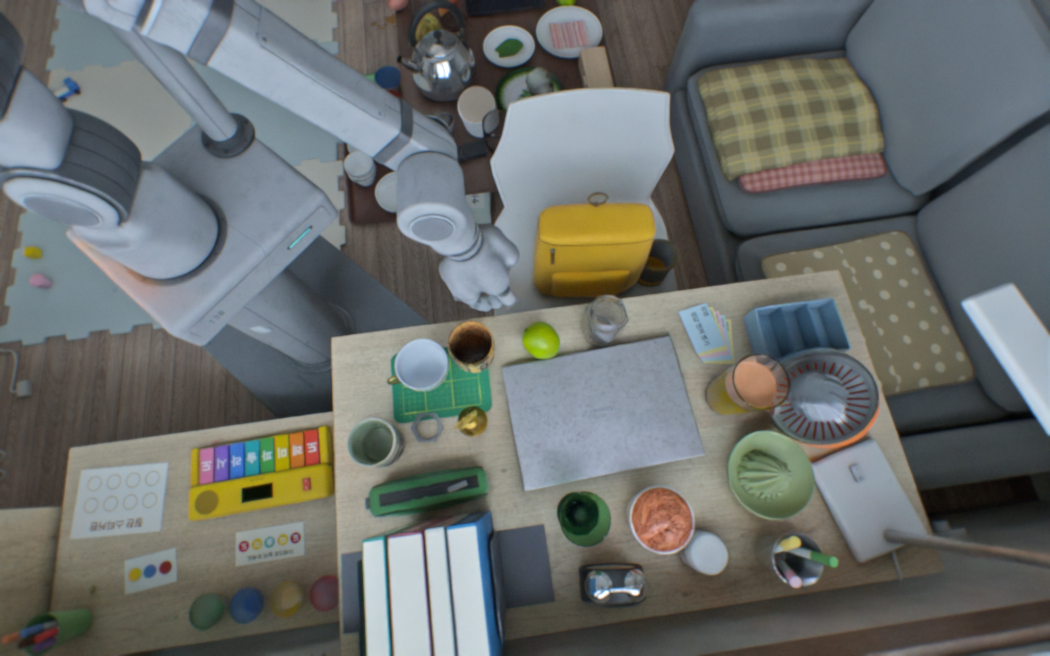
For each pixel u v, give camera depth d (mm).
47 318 1701
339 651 948
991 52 1100
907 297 1261
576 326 920
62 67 2017
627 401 858
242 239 782
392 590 561
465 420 759
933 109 1240
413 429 852
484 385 887
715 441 858
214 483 1069
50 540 1062
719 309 928
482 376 891
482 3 1612
